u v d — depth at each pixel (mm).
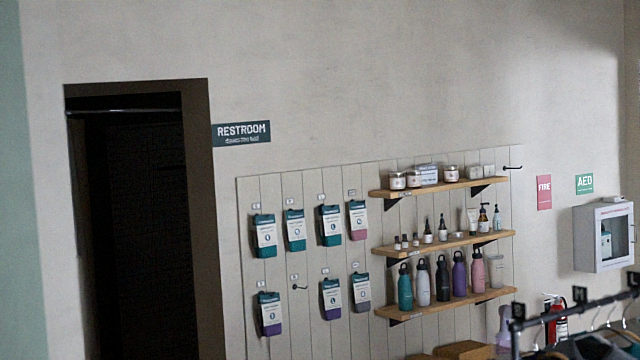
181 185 7117
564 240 5427
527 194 5216
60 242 2539
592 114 5519
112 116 6767
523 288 5207
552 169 5331
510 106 5097
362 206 4439
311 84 4299
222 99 4024
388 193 4385
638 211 5706
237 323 4128
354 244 4473
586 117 5488
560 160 5369
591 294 5601
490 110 5007
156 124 6966
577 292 2850
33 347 2510
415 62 4671
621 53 5653
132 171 6871
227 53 4027
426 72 4718
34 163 2486
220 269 4063
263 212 4156
